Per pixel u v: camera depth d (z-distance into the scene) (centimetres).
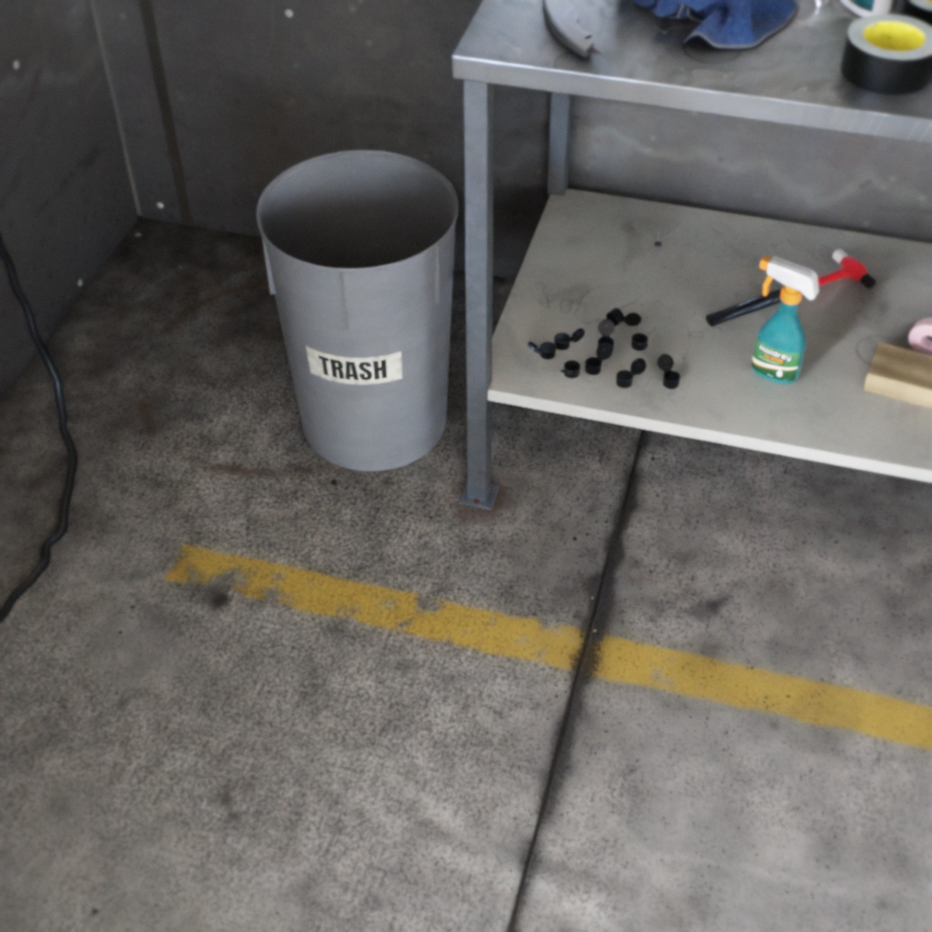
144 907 190.8
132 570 234.0
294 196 234.9
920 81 170.9
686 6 183.1
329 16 255.8
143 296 286.8
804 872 193.7
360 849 196.8
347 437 243.5
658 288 242.8
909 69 168.8
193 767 206.6
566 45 179.8
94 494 246.7
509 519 241.5
